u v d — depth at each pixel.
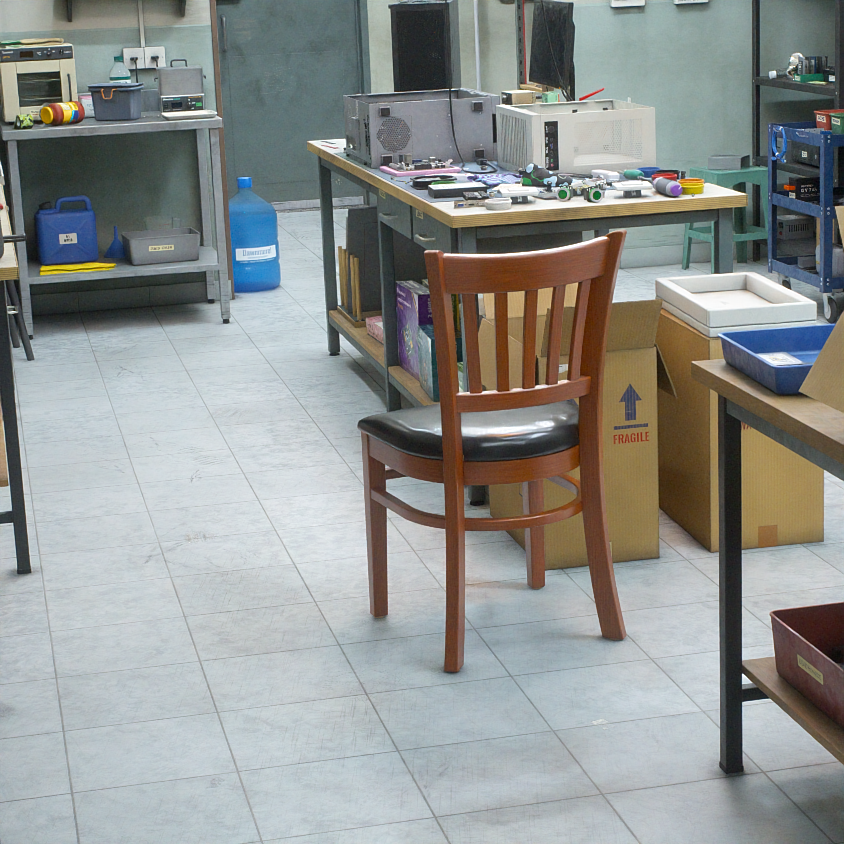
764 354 3.356
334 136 11.264
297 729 3.792
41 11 8.053
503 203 5.071
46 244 7.989
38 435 6.218
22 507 4.788
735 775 3.502
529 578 4.545
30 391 6.855
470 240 5.072
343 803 3.457
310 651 4.209
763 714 3.768
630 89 8.682
